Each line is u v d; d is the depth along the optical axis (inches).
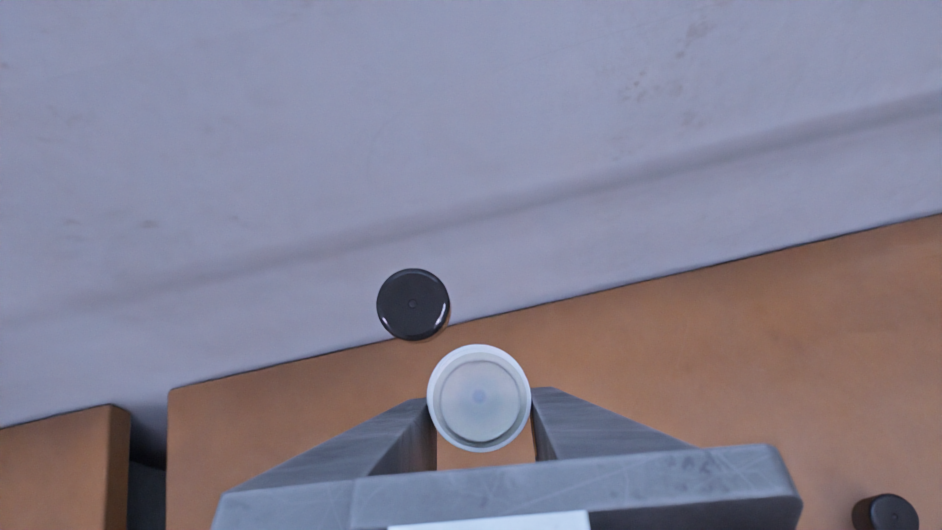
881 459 15.79
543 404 5.71
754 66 11.64
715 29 10.65
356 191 12.63
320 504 3.38
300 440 17.74
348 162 11.82
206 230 12.82
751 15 10.53
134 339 16.23
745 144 13.78
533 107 11.47
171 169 11.11
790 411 16.51
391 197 13.02
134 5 8.33
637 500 3.02
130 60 9.04
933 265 17.66
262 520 3.34
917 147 15.26
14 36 8.39
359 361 18.50
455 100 10.94
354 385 18.22
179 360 17.78
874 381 16.57
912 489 15.43
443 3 9.19
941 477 15.47
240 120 10.41
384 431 5.05
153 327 15.87
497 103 11.20
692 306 17.99
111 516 17.80
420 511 3.09
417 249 15.00
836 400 16.48
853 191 16.60
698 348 17.47
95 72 9.10
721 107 12.50
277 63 9.56
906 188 17.02
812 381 16.75
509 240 15.45
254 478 3.80
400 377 18.15
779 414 16.51
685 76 11.52
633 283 18.59
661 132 12.84
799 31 11.07
